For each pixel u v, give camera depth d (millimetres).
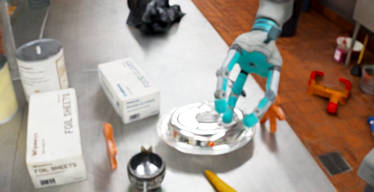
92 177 837
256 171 881
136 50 1414
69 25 1617
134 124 1019
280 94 2840
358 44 3568
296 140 988
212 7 4507
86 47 1424
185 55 1394
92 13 1753
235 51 670
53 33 1537
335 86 2993
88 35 1524
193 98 1145
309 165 903
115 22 1656
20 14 1748
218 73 658
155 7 1523
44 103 934
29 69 974
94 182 824
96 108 1075
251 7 4599
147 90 1020
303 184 845
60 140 812
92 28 1590
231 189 790
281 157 927
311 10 4695
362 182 2028
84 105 1085
